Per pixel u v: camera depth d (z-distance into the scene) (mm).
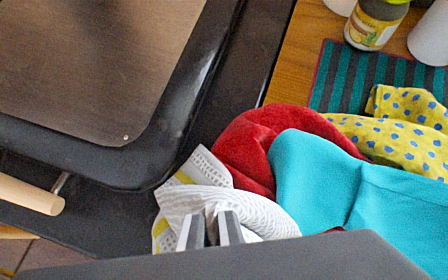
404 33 460
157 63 388
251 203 172
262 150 335
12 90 379
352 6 451
